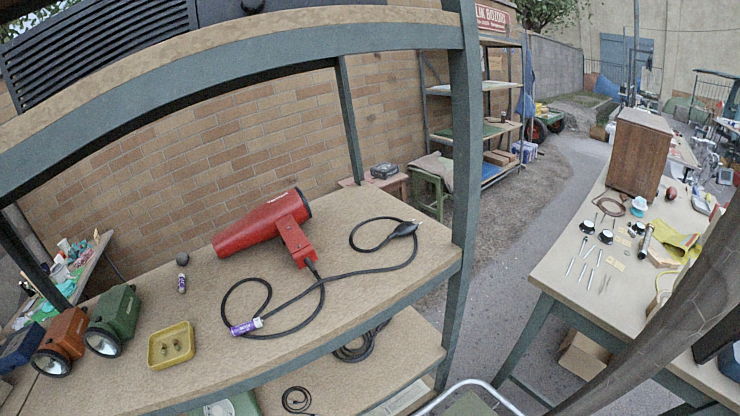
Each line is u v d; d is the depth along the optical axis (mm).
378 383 523
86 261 764
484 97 2494
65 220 843
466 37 243
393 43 206
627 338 281
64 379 163
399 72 1849
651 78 3441
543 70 5254
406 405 734
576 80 7047
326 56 181
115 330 246
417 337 626
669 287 305
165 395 198
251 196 1596
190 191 1353
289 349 278
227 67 146
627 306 331
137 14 121
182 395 206
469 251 405
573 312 450
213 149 1356
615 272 416
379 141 1987
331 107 1677
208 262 450
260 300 355
